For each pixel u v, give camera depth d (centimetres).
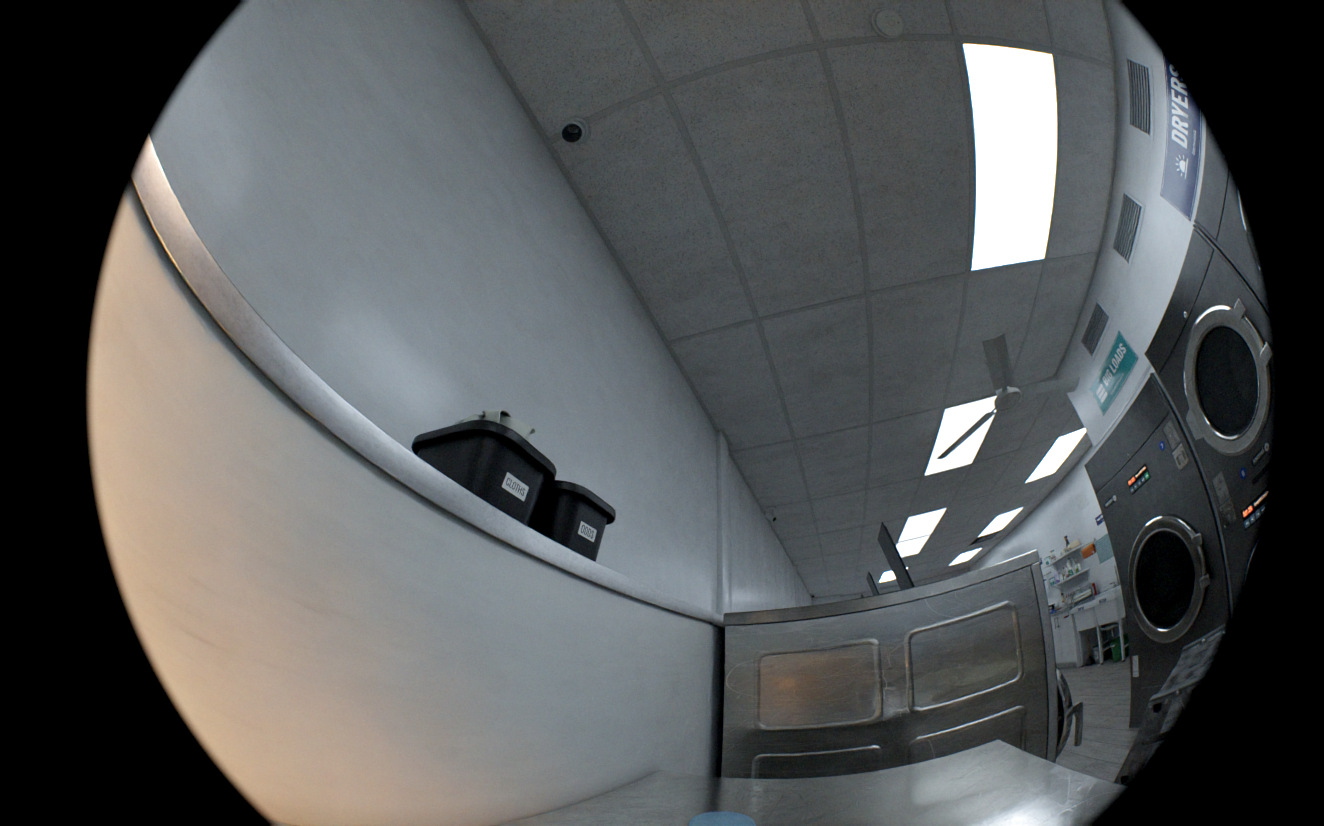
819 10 77.1
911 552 560.4
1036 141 91.0
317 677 13.0
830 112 109.4
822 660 73.2
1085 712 90.2
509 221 99.5
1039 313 165.8
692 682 69.7
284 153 31.3
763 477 328.6
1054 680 40.3
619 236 159.2
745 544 290.4
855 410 249.8
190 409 9.4
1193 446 53.6
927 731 50.4
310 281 41.8
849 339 200.1
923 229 142.5
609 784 35.2
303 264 40.1
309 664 12.9
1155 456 82.2
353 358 50.4
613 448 133.9
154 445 5.9
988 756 23.5
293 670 11.4
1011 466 320.3
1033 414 245.6
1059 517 366.1
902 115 104.0
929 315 180.9
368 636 18.9
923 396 234.7
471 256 83.3
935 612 68.5
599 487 119.7
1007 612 58.8
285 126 29.4
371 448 24.3
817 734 61.2
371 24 39.3
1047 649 46.6
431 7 57.3
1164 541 82.6
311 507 18.3
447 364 72.4
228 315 12.5
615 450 134.9
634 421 154.5
